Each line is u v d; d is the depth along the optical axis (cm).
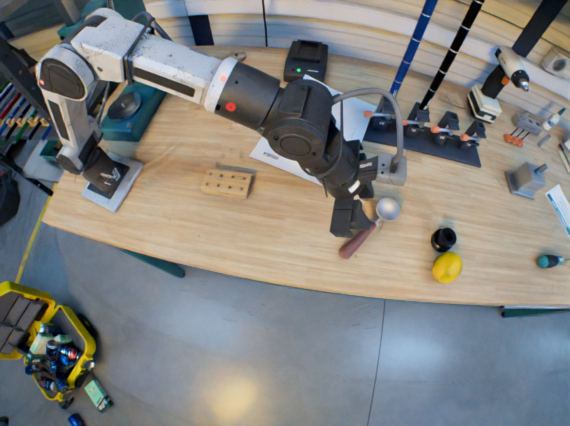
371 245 46.4
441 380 106.7
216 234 47.1
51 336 90.8
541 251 45.1
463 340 115.1
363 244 46.5
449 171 53.6
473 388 102.8
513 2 43.9
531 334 112.1
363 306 125.6
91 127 37.6
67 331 102.1
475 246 46.0
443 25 58.7
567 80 54.9
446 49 66.2
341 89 63.9
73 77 17.3
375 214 49.0
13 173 161.8
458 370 108.2
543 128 63.4
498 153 56.9
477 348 112.4
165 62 19.2
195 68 20.4
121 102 54.9
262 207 49.4
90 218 48.1
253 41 79.9
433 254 45.5
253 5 63.6
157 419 98.2
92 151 40.3
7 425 81.9
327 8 61.4
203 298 126.8
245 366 113.0
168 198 50.2
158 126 58.5
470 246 46.1
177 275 121.8
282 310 125.1
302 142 23.8
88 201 49.9
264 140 56.0
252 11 65.6
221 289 129.1
